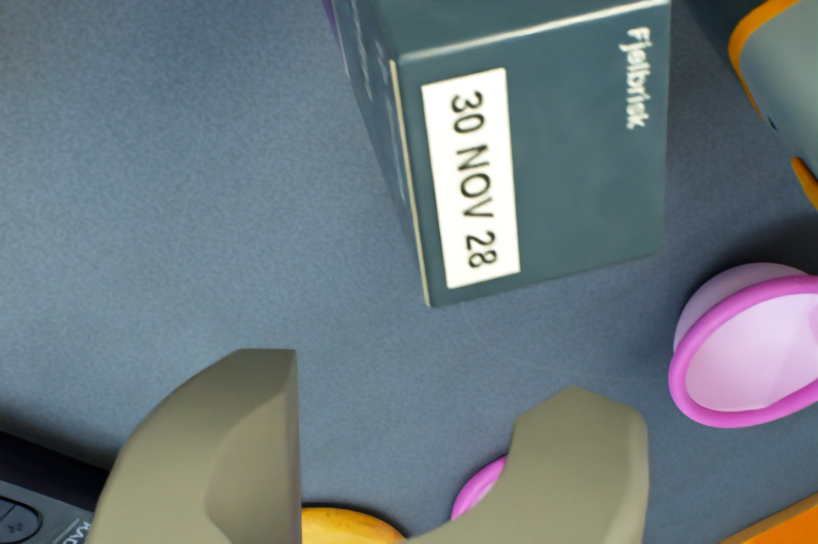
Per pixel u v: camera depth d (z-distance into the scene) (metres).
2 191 0.353
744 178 0.415
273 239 0.386
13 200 0.355
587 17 0.158
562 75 0.163
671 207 0.416
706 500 0.535
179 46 0.335
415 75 0.158
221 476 0.230
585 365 0.459
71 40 0.327
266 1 0.332
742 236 0.433
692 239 0.429
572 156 0.172
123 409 0.420
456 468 0.482
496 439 0.475
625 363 0.463
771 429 0.512
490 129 0.166
